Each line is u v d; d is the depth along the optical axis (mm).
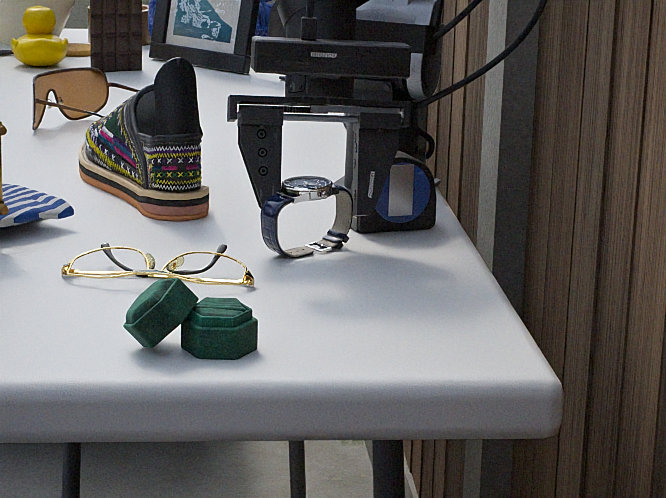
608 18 1369
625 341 1322
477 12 1957
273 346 1189
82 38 2456
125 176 1574
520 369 1158
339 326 1235
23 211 1432
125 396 1113
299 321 1243
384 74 1353
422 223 1494
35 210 1436
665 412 1219
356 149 1417
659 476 1234
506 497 1767
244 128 1396
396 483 1315
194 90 1505
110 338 1195
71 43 2358
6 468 2817
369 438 1139
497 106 1673
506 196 1679
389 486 1314
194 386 1119
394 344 1200
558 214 1551
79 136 1825
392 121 1407
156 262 1378
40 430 1112
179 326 1225
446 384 1135
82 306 1263
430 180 1486
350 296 1305
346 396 1127
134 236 1451
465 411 1136
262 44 1335
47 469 2818
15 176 1644
